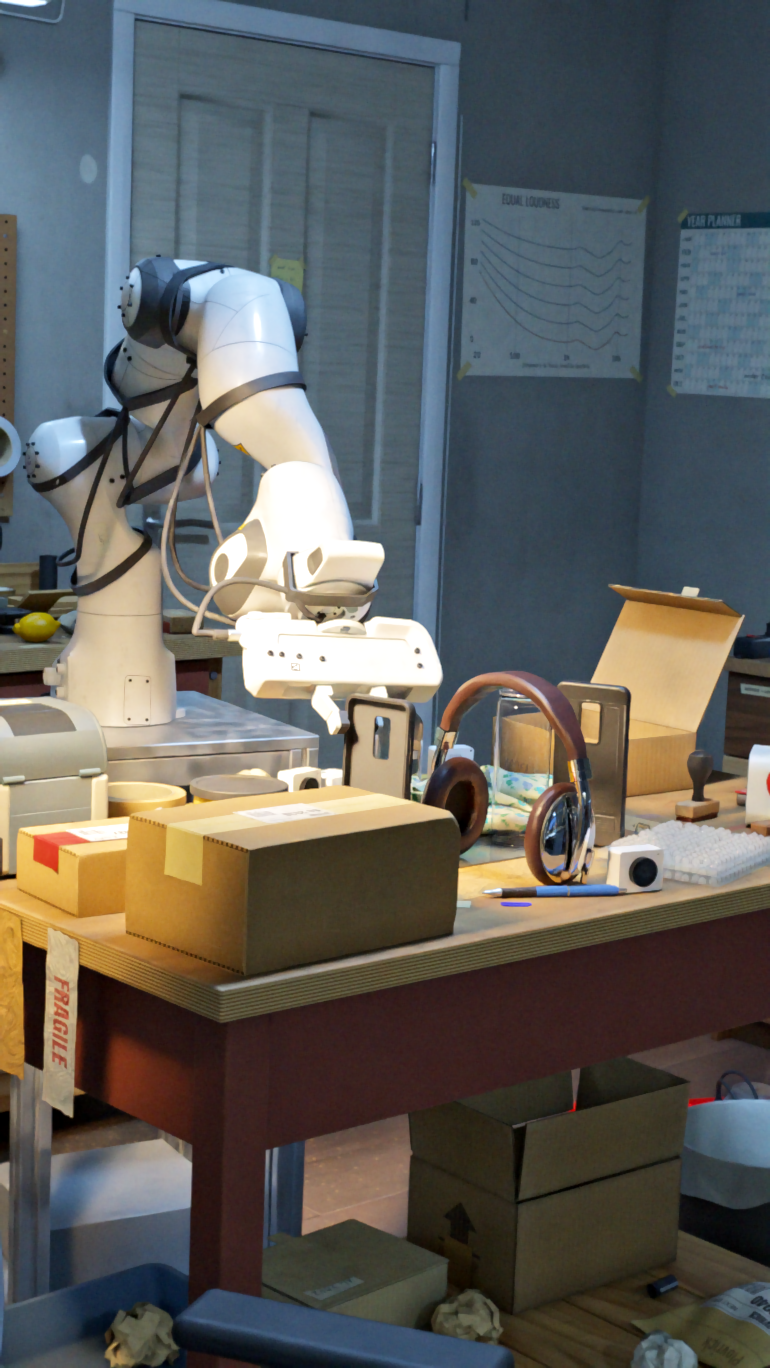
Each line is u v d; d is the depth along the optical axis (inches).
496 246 191.66
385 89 181.19
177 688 145.20
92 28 161.85
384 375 185.38
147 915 71.30
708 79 198.83
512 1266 96.02
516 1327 95.17
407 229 184.80
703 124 199.62
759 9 193.92
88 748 80.67
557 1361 92.04
